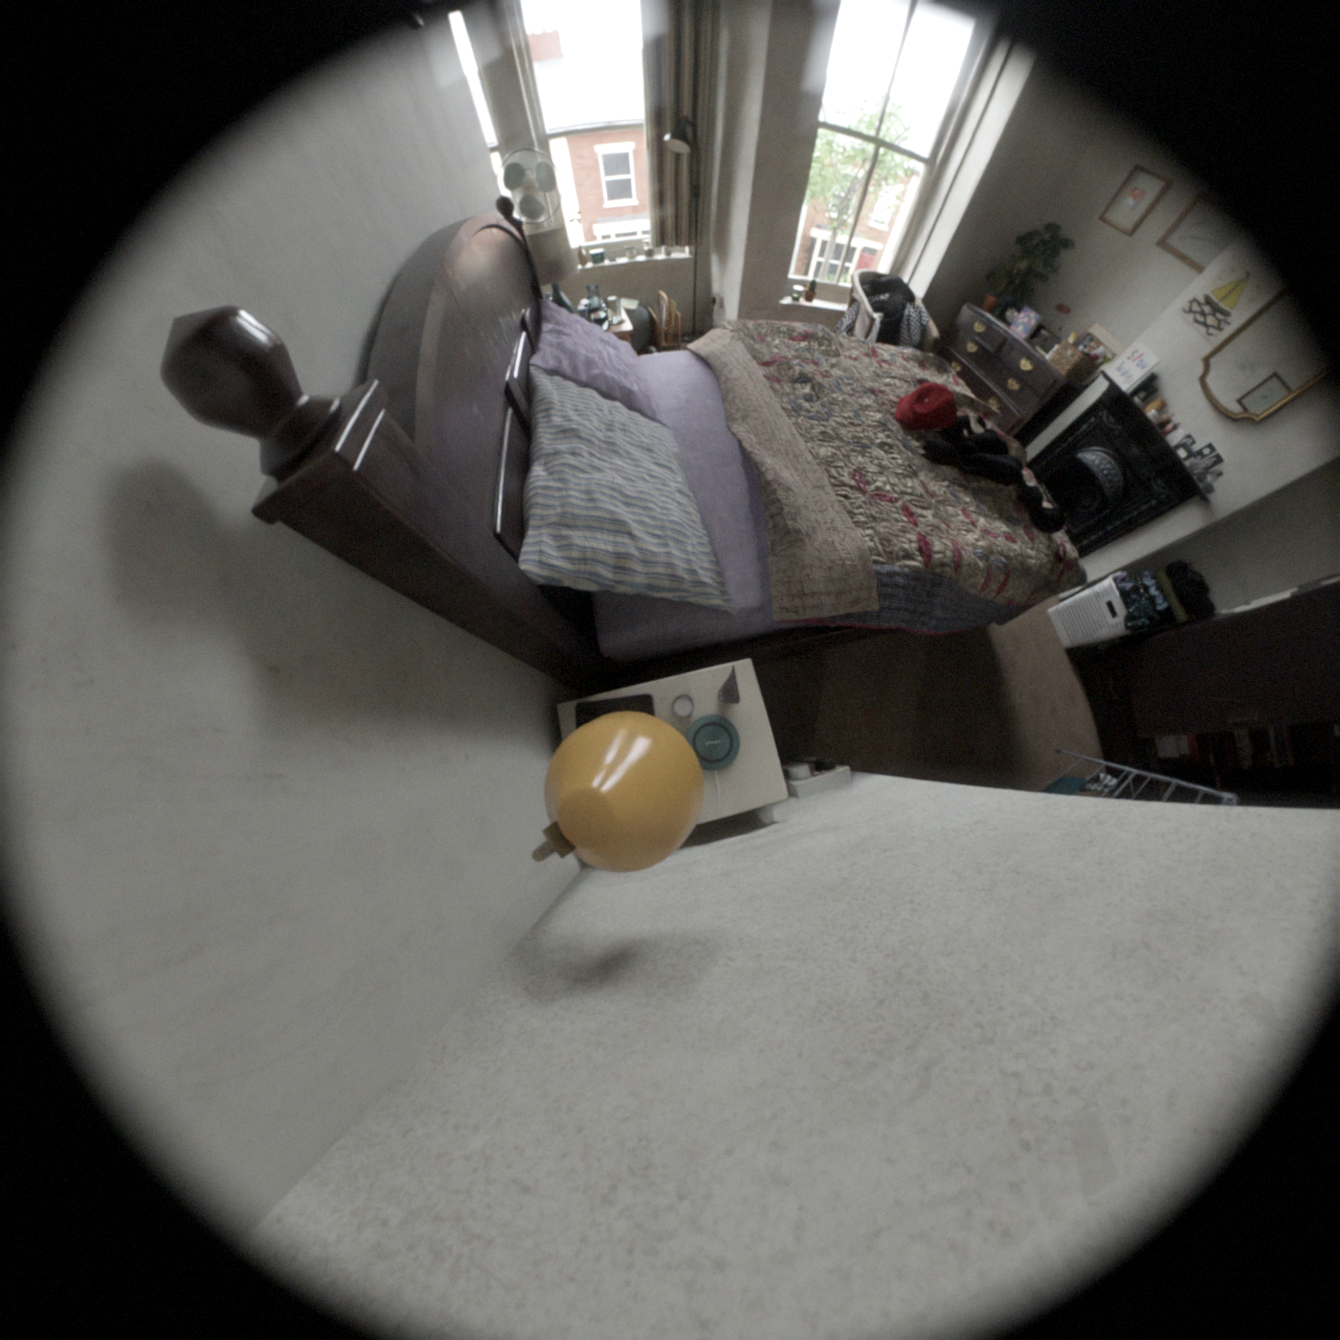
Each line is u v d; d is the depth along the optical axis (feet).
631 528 1.469
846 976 0.460
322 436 0.270
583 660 1.718
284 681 0.355
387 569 0.553
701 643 2.501
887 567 1.745
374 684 0.587
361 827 0.459
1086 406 2.372
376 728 0.570
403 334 0.449
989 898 0.480
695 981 0.567
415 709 0.720
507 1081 0.305
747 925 0.755
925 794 1.255
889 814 1.206
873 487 1.948
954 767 3.538
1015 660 3.910
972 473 2.162
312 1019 0.199
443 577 0.663
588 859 0.551
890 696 3.764
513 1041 0.404
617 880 1.305
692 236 3.500
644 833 0.520
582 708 1.645
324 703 0.440
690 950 0.694
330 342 0.345
